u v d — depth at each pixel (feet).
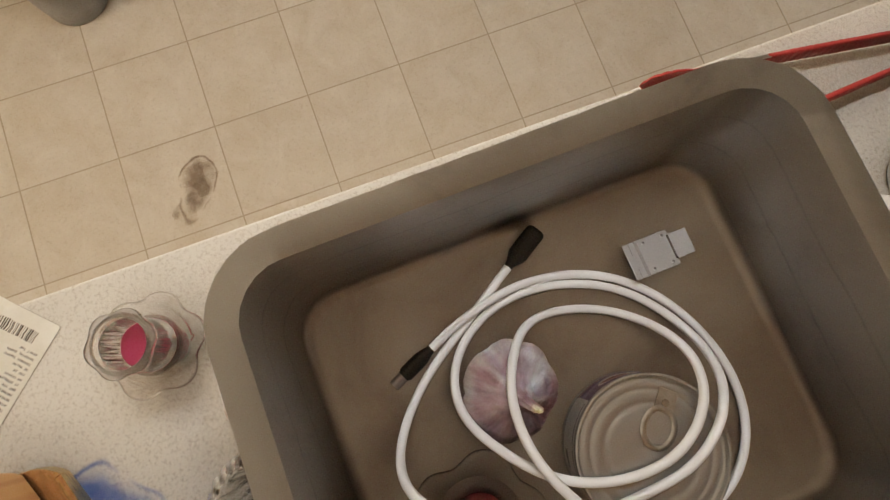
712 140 1.184
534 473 1.067
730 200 1.252
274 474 0.899
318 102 4.758
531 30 4.873
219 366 0.926
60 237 4.560
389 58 4.825
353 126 4.724
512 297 1.250
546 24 4.882
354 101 4.760
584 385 1.237
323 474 1.055
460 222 1.142
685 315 1.245
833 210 1.008
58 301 1.531
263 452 0.904
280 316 1.110
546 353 1.248
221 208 4.604
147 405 1.488
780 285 1.198
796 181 1.062
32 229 4.570
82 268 4.520
